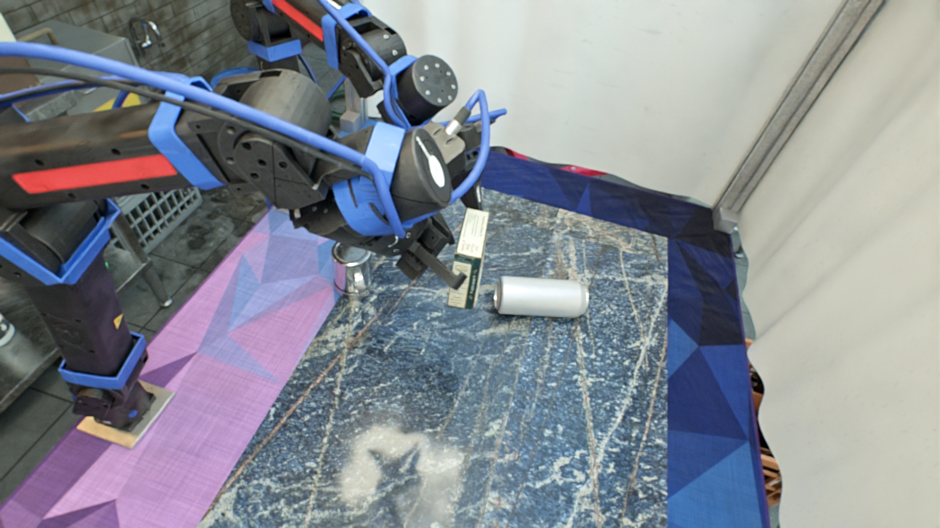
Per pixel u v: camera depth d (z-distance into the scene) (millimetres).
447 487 657
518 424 728
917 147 618
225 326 790
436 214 616
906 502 495
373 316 833
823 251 757
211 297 826
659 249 1025
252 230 940
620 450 718
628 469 700
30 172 339
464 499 649
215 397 708
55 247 393
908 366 540
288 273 878
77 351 515
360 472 658
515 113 1153
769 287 879
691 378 816
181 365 736
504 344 823
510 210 1060
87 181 345
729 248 1052
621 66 1008
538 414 743
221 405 701
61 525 582
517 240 998
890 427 557
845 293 671
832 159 831
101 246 453
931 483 476
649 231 1062
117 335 541
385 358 781
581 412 753
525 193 1107
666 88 1002
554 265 961
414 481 658
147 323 1734
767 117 982
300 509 620
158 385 712
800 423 688
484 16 1004
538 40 1014
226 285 846
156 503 608
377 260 921
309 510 620
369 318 830
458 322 843
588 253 994
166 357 743
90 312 473
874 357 582
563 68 1032
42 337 1399
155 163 332
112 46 1583
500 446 703
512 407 746
